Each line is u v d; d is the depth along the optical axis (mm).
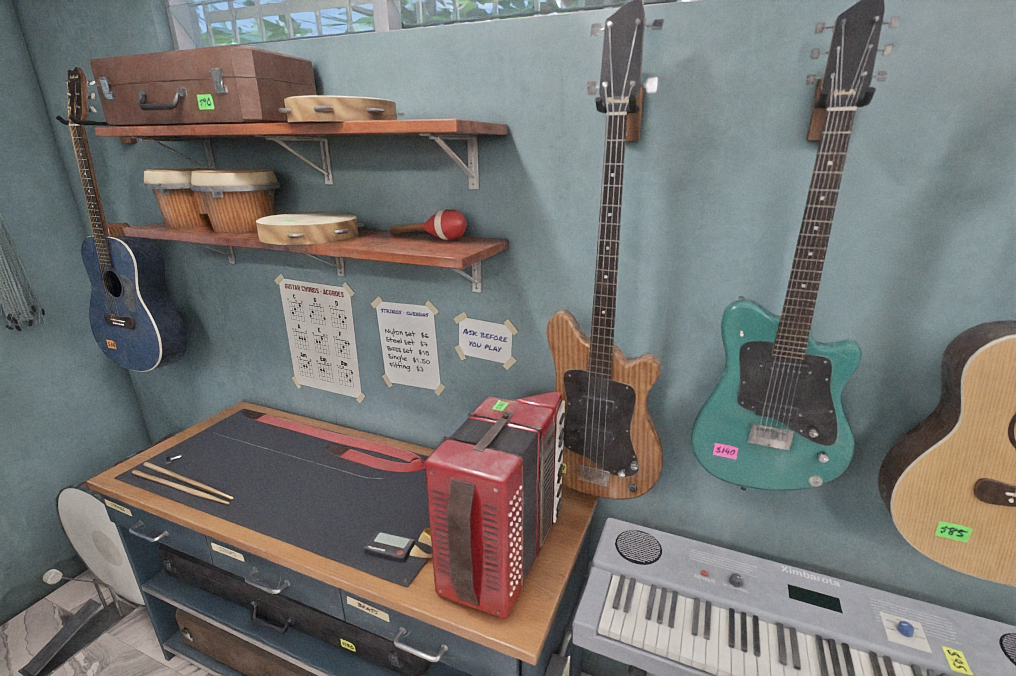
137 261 1653
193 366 2017
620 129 987
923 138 914
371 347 1611
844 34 819
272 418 1821
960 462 900
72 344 2003
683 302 1181
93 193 1614
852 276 1031
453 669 1382
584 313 1287
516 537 1014
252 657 1571
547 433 1113
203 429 1758
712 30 980
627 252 1191
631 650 987
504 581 999
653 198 1128
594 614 1036
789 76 959
